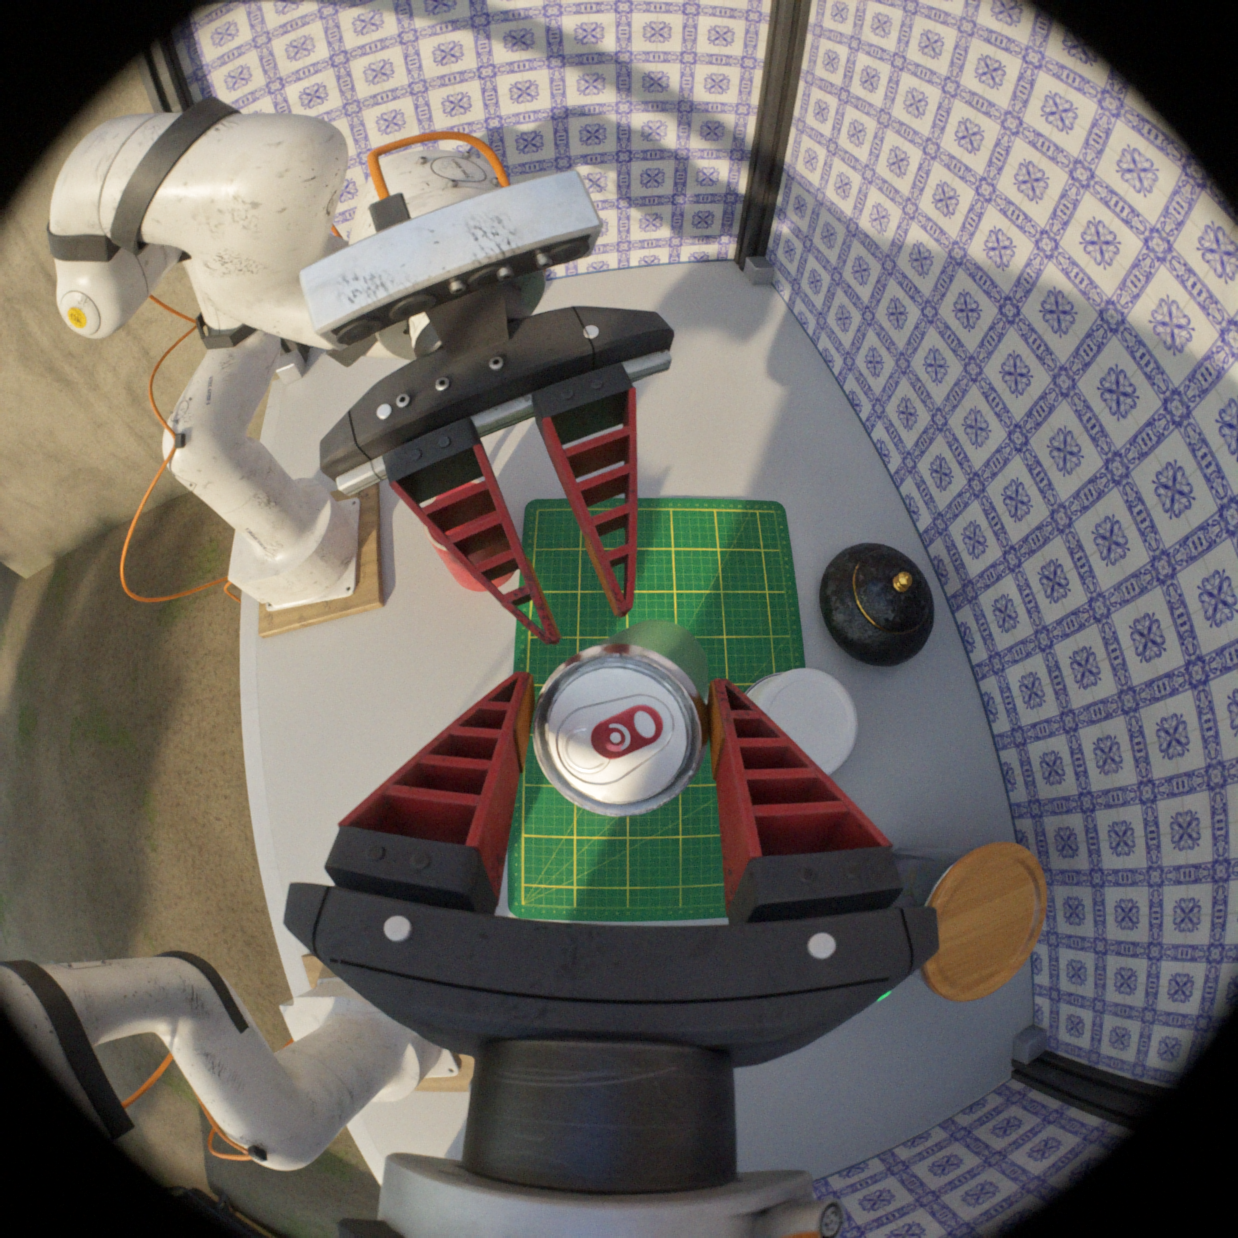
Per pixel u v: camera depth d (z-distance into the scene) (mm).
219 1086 151
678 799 500
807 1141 347
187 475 339
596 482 185
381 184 120
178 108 221
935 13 165
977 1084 346
